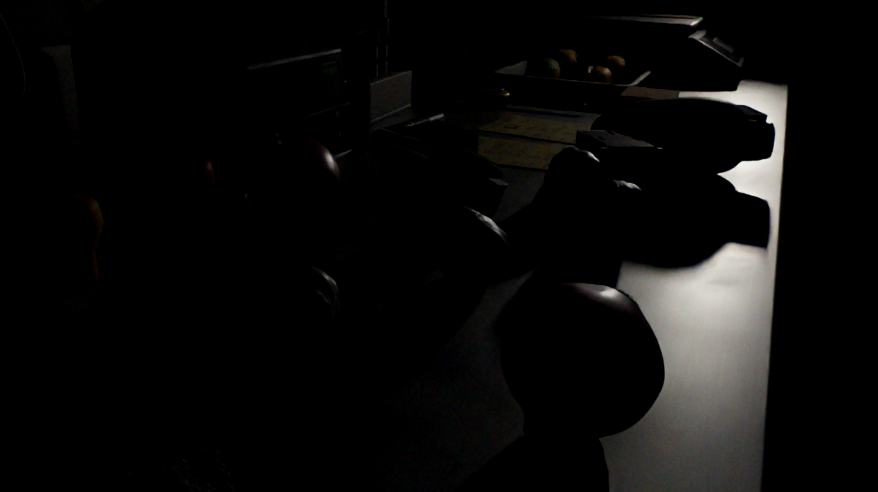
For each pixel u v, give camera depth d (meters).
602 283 0.497
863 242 1.840
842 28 1.775
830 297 1.912
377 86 0.909
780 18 2.315
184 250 0.484
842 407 2.033
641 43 1.304
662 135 0.732
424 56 1.331
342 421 0.343
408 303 0.459
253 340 0.372
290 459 0.316
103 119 0.690
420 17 1.458
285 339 0.371
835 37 1.788
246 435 0.331
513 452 0.326
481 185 0.570
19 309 0.434
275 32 0.680
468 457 0.322
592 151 0.690
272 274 0.492
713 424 0.351
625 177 0.669
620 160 0.663
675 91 0.969
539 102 1.031
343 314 0.442
